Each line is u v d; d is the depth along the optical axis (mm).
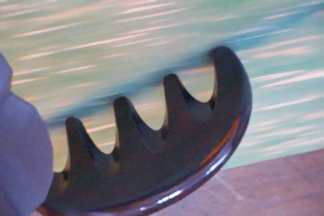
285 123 416
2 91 84
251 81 395
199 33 372
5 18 347
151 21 363
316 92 408
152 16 362
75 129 371
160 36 369
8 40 354
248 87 356
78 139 367
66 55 365
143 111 392
